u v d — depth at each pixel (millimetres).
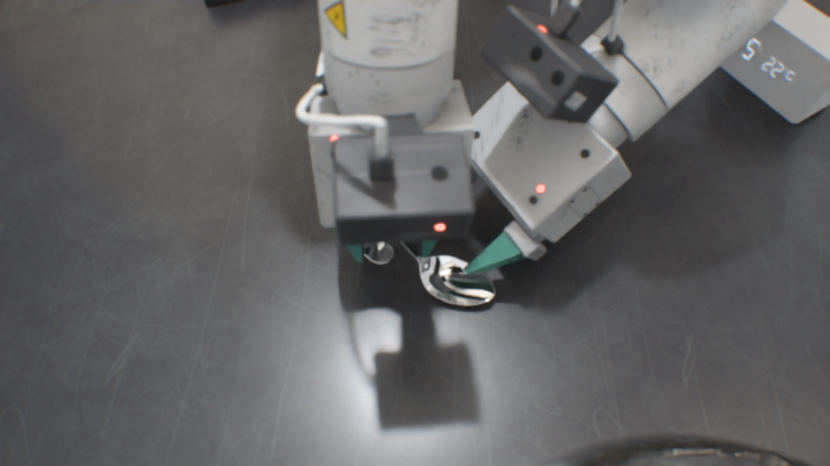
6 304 457
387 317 444
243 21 623
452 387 415
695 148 520
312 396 414
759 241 470
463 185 272
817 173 503
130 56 600
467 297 444
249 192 507
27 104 568
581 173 372
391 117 311
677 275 456
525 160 393
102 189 513
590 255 467
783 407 402
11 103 569
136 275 468
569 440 395
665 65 358
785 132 527
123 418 409
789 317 436
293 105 559
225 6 637
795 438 392
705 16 348
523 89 321
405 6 271
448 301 440
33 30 624
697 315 439
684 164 511
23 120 557
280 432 402
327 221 376
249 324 444
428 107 317
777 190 495
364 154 277
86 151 536
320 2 291
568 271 460
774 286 449
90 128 550
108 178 519
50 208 504
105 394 419
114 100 568
